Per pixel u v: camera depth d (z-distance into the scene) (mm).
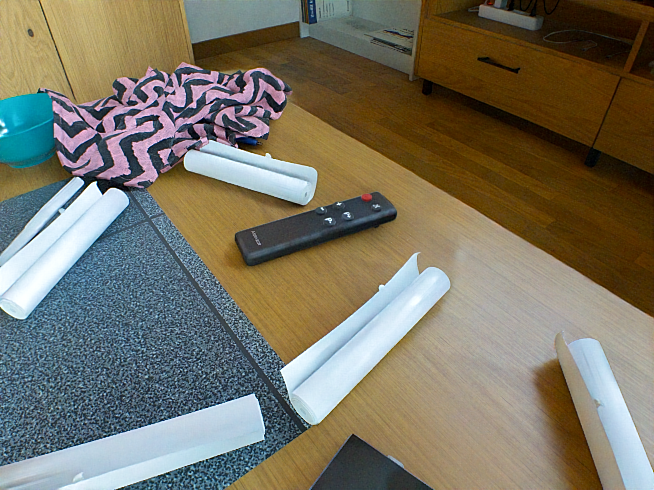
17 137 527
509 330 372
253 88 650
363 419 313
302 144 625
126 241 463
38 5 1335
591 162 1359
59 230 446
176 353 355
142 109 645
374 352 328
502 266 433
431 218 492
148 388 330
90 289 410
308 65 2093
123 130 595
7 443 294
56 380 334
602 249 1071
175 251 450
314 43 2368
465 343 363
